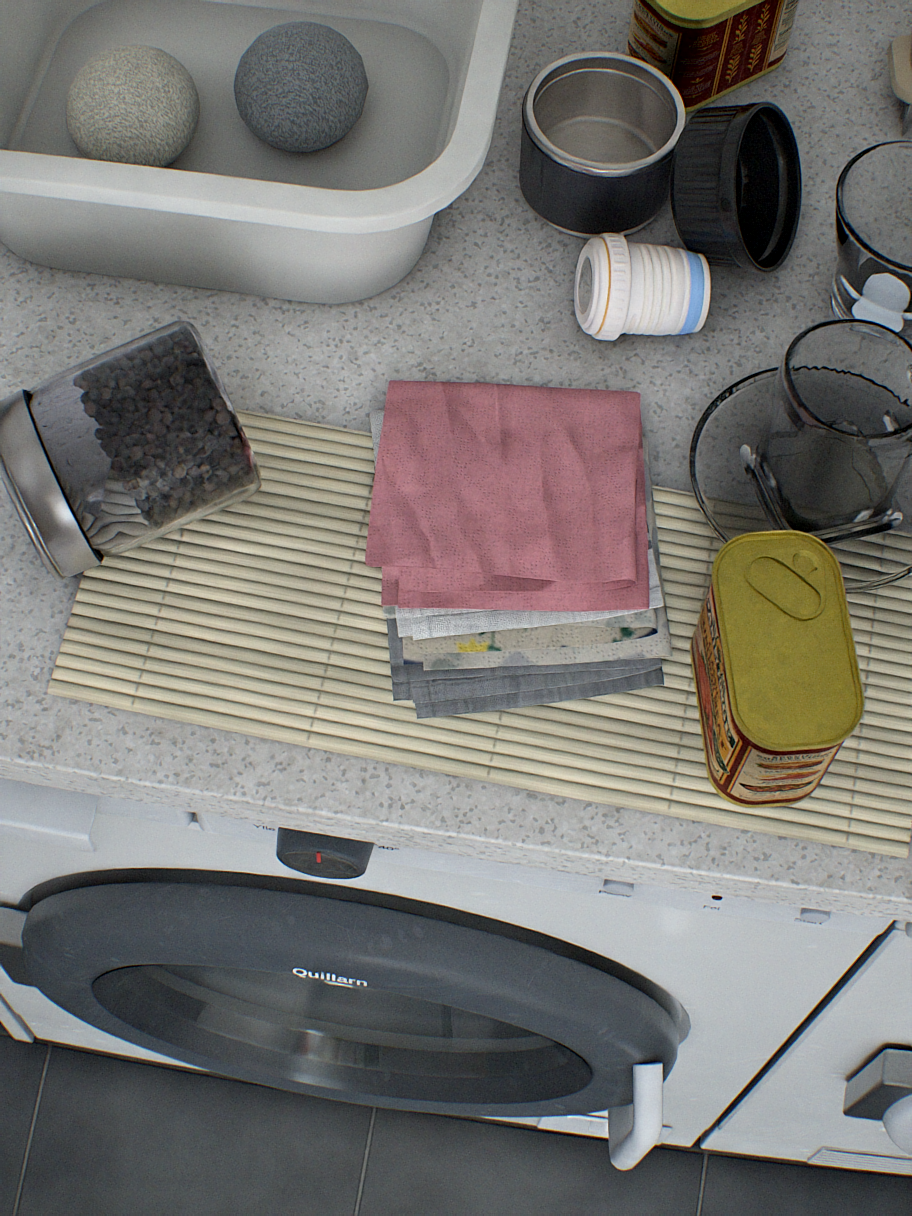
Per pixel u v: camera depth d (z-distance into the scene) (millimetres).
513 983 1113
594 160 1023
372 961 1094
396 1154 1674
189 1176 1655
